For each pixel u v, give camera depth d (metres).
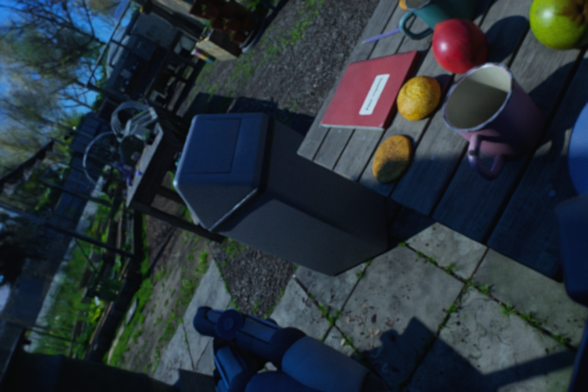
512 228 0.378
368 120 0.659
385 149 0.590
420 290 1.330
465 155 0.469
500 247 0.380
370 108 0.669
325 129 0.800
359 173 0.640
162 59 8.675
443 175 0.485
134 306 4.429
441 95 0.551
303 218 1.373
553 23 0.359
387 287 1.464
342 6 3.077
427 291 1.304
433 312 1.248
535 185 0.375
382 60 0.702
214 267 2.977
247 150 1.314
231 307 2.464
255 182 1.242
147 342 3.643
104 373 1.448
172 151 2.718
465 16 0.548
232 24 4.828
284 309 1.967
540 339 0.940
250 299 2.311
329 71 2.717
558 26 0.357
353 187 1.564
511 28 0.483
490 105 0.436
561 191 0.349
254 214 1.368
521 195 0.383
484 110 0.440
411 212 1.524
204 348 2.544
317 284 1.831
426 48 0.625
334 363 0.165
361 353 1.428
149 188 2.724
